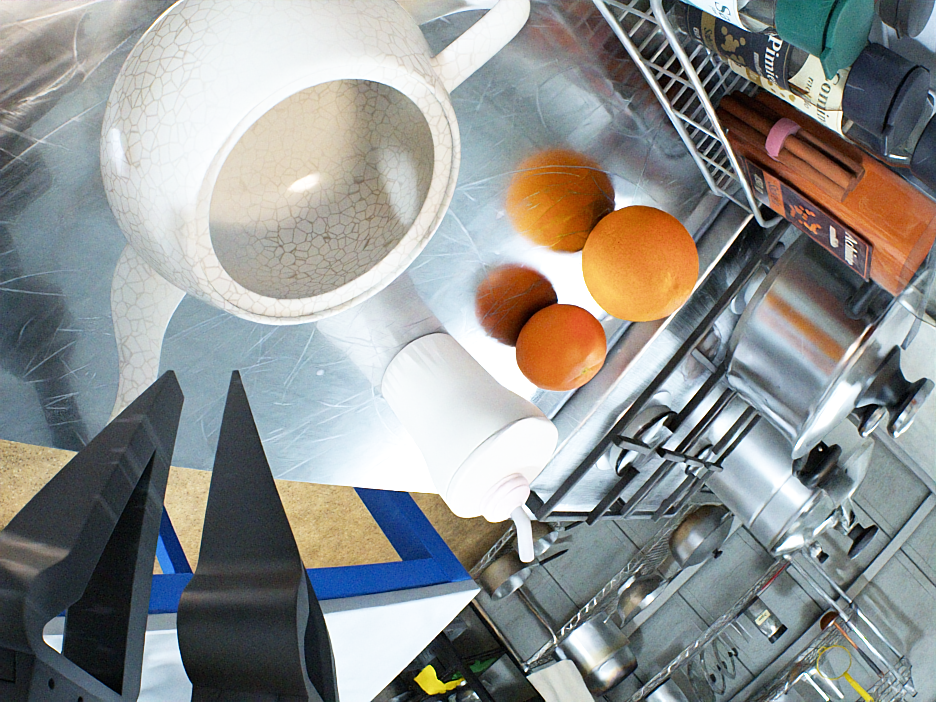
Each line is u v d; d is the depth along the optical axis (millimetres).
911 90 212
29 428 263
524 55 304
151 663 389
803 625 2557
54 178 205
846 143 349
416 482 513
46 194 206
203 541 107
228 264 256
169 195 167
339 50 164
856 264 372
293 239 274
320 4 169
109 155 177
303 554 2271
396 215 260
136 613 126
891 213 324
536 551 3044
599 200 418
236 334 312
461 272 385
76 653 119
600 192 413
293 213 274
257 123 240
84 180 214
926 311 921
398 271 236
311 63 160
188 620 87
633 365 556
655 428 638
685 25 295
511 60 301
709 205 511
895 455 2469
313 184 273
